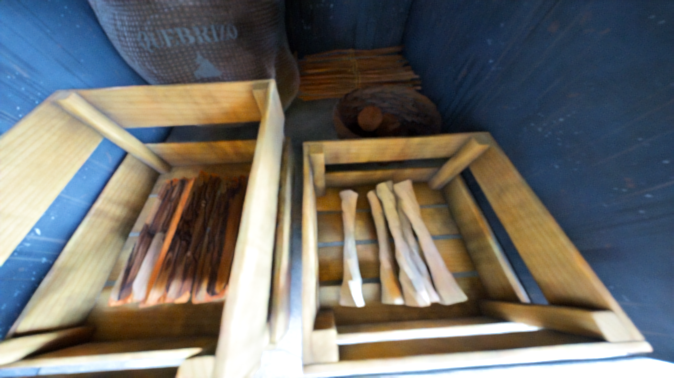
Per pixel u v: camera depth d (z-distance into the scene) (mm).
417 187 390
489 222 355
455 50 414
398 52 700
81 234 279
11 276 240
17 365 200
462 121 406
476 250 302
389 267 283
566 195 240
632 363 249
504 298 258
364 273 305
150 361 259
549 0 245
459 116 414
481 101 356
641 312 187
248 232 151
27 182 231
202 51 328
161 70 329
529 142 278
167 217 349
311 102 565
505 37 304
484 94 348
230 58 334
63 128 266
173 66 330
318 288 290
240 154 409
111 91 268
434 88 496
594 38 208
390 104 479
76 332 252
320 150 262
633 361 250
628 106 188
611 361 251
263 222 187
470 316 272
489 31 331
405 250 278
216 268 305
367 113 425
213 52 328
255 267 159
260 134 211
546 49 251
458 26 402
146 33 296
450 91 437
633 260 190
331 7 580
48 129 251
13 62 252
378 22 620
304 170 244
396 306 281
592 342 151
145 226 341
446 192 367
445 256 317
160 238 330
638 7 179
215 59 336
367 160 313
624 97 190
